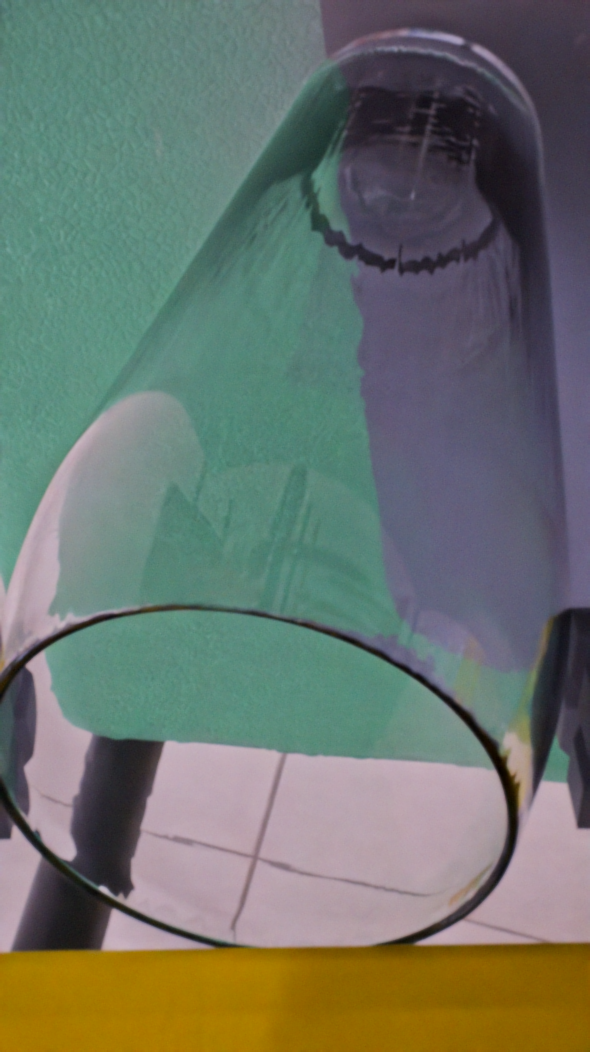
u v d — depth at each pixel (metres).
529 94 0.223
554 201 0.234
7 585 0.327
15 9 0.233
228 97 0.236
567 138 0.226
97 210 0.255
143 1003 0.103
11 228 0.260
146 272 0.261
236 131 0.240
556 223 0.236
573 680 0.149
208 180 0.247
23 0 0.232
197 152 0.244
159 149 0.245
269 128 0.239
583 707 0.143
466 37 0.219
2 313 0.273
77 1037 0.101
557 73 0.220
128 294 0.265
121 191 0.251
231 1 0.226
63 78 0.240
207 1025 0.102
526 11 0.215
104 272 0.263
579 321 0.247
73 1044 0.101
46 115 0.244
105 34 0.233
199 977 0.105
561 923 1.144
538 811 1.062
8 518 0.309
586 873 1.098
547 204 0.234
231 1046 0.101
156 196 0.251
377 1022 0.102
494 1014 0.102
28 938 0.339
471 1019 0.102
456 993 0.104
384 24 0.220
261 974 0.106
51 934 0.339
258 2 0.225
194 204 0.250
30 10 0.233
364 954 0.107
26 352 0.278
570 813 1.057
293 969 0.106
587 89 0.221
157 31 0.231
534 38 0.217
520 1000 0.103
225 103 0.237
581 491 0.270
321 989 0.104
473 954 0.107
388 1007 0.103
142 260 0.260
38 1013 0.103
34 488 0.300
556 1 0.213
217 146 0.242
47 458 0.294
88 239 0.259
